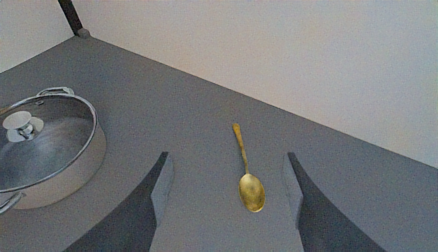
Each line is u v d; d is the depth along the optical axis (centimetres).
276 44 57.3
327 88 57.8
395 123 54.8
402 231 47.5
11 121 47.4
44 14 84.0
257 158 58.5
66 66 82.3
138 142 61.6
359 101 55.8
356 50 49.1
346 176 55.3
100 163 55.7
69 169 47.8
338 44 50.1
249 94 72.1
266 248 45.6
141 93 73.4
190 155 59.1
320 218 8.4
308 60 55.8
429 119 50.5
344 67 52.5
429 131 52.1
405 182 54.3
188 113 68.1
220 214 49.8
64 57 85.7
